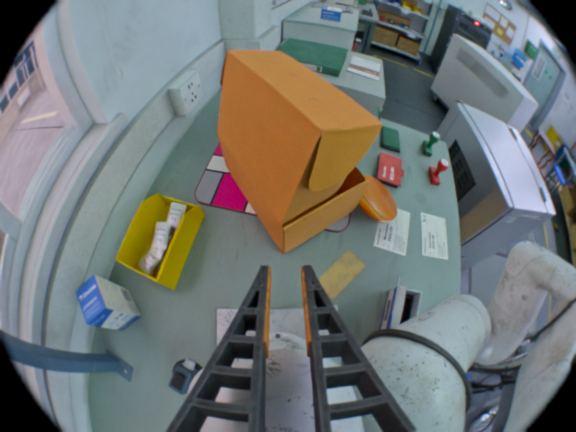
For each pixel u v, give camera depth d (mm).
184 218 380
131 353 318
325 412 50
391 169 527
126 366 298
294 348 114
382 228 471
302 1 1097
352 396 90
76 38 136
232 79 304
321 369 65
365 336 372
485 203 635
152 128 430
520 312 141
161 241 391
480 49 1329
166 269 351
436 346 116
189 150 545
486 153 619
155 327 353
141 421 241
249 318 90
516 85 1012
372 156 563
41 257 190
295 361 93
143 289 384
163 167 518
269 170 308
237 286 405
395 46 2620
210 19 468
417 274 428
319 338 78
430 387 97
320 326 94
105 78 259
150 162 492
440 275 427
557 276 91
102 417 206
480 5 1305
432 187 532
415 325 147
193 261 420
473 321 144
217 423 63
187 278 404
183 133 598
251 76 263
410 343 125
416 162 567
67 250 253
